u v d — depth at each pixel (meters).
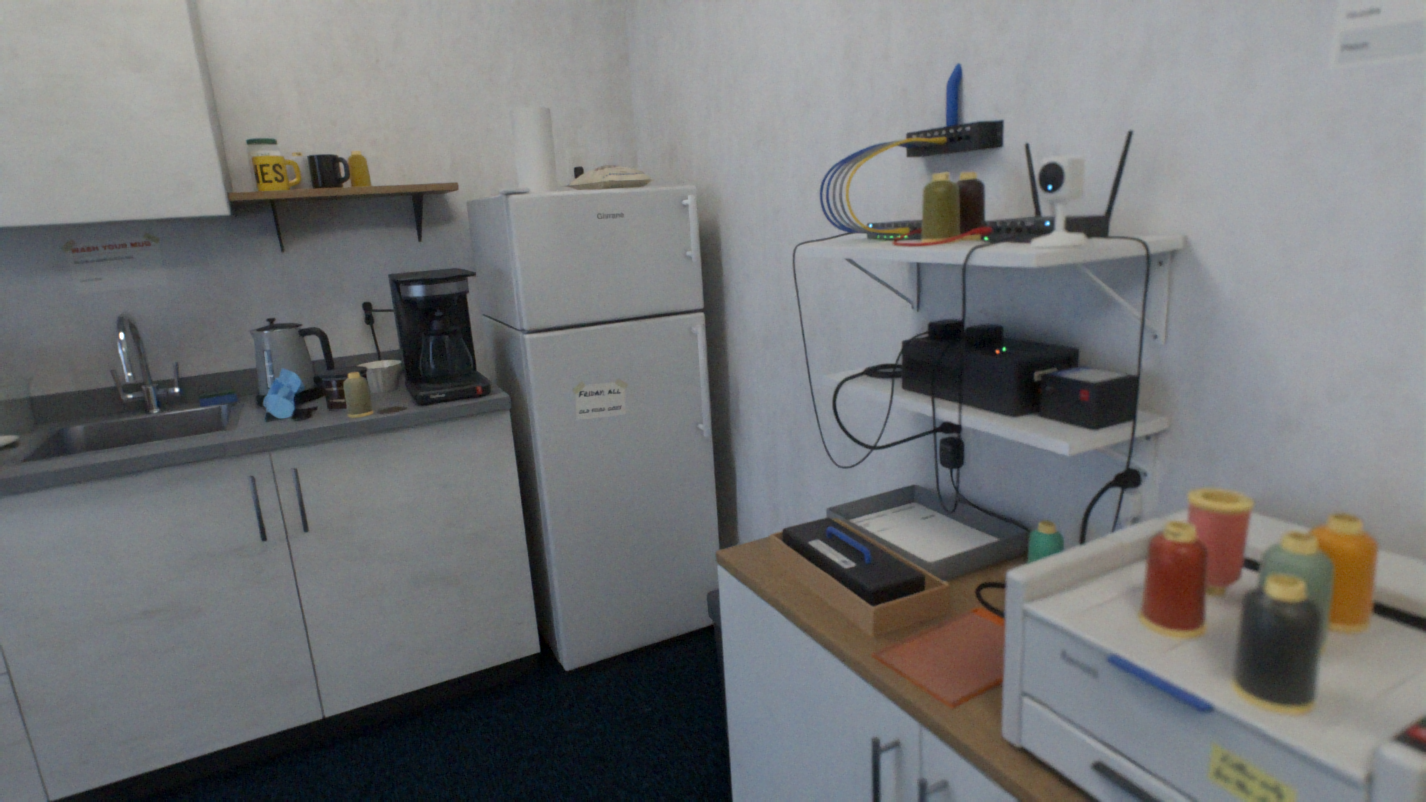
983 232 1.248
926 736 1.050
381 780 2.035
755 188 2.167
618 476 2.345
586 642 2.400
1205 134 1.090
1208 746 0.725
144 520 1.862
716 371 2.567
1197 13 1.073
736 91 2.173
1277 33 0.992
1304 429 1.039
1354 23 0.921
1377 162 0.923
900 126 1.622
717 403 2.599
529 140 2.191
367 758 2.123
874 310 1.794
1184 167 1.122
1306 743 0.650
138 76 1.921
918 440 1.732
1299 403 1.039
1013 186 1.393
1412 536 0.952
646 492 2.397
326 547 2.057
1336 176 0.961
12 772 1.836
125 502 1.838
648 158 2.772
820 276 1.961
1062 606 0.884
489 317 2.564
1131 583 0.924
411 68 2.476
